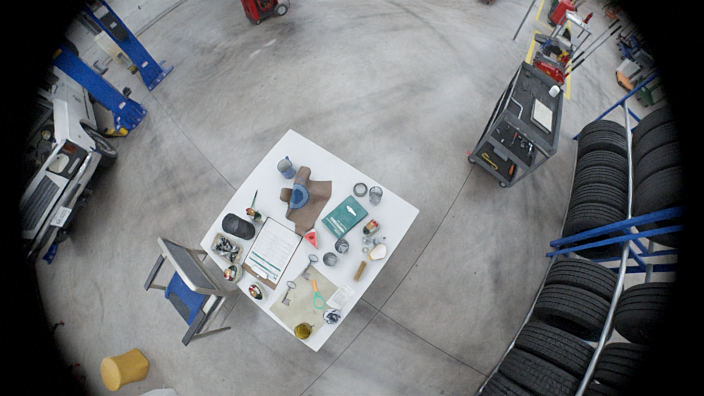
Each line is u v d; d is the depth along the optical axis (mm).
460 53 2638
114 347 1493
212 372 1507
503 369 1152
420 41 2712
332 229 1159
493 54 2674
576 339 852
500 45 2782
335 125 2246
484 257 1798
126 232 1968
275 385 1497
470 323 1624
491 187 1995
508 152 1549
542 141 1206
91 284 1737
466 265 1788
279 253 1144
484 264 1778
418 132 2195
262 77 2553
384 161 2105
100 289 1721
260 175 1288
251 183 1274
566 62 2523
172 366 1491
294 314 1046
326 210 1210
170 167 2210
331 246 1153
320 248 1151
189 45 3155
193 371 1494
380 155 2125
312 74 2508
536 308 1348
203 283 1152
